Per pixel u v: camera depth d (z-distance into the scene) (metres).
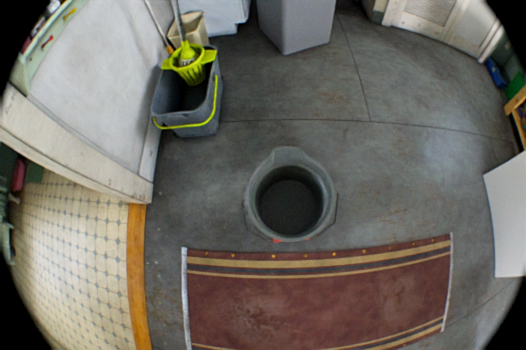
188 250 0.951
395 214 0.948
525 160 0.511
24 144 0.285
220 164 1.067
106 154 0.704
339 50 1.258
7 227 0.881
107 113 0.689
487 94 1.154
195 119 0.925
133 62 0.810
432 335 0.715
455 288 0.784
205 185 1.040
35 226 1.014
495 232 0.813
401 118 1.094
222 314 0.857
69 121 0.481
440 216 0.921
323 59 1.234
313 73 1.202
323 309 0.843
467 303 0.730
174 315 0.859
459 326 0.687
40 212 1.049
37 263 0.916
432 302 0.783
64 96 0.435
